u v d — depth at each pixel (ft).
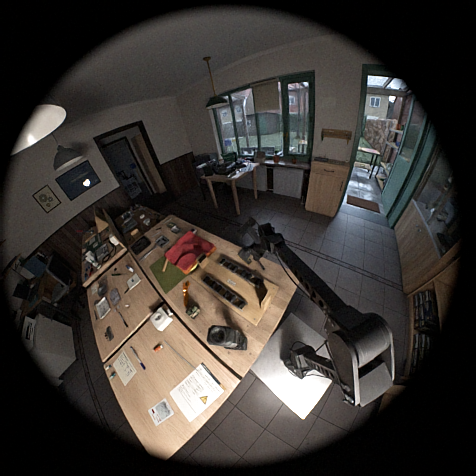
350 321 0.500
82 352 3.466
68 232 6.086
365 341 0.390
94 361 3.257
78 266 6.996
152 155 9.063
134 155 11.700
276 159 7.298
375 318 0.447
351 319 0.507
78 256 6.895
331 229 6.090
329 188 5.742
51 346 2.477
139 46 1.949
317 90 3.868
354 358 0.372
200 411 1.067
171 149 9.874
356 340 0.410
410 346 1.837
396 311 2.804
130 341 1.823
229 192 10.931
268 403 2.273
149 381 1.358
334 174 5.186
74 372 2.790
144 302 2.378
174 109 8.533
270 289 1.989
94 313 2.271
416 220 3.195
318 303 0.782
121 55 1.990
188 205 10.666
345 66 2.570
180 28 1.755
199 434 1.824
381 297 3.322
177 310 2.028
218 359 1.649
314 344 1.653
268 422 1.913
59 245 5.755
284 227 6.844
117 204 8.235
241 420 2.047
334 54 2.456
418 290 2.485
